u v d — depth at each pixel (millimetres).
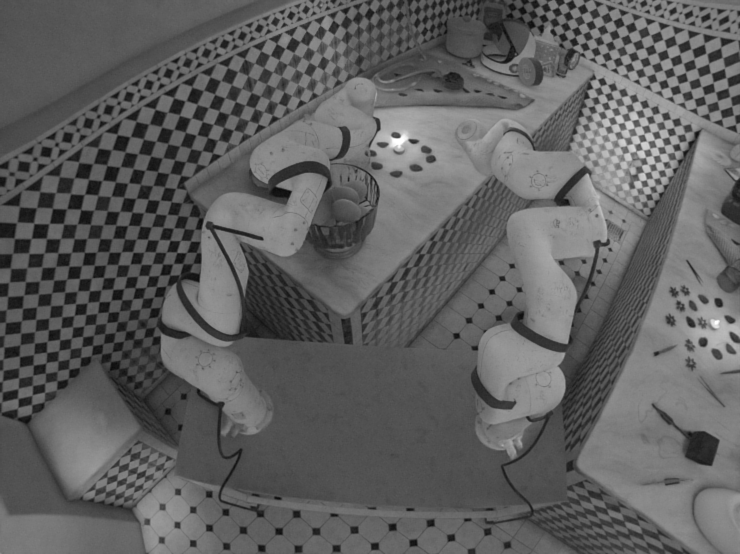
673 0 1502
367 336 1409
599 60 1936
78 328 1274
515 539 1440
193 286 738
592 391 1261
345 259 1237
